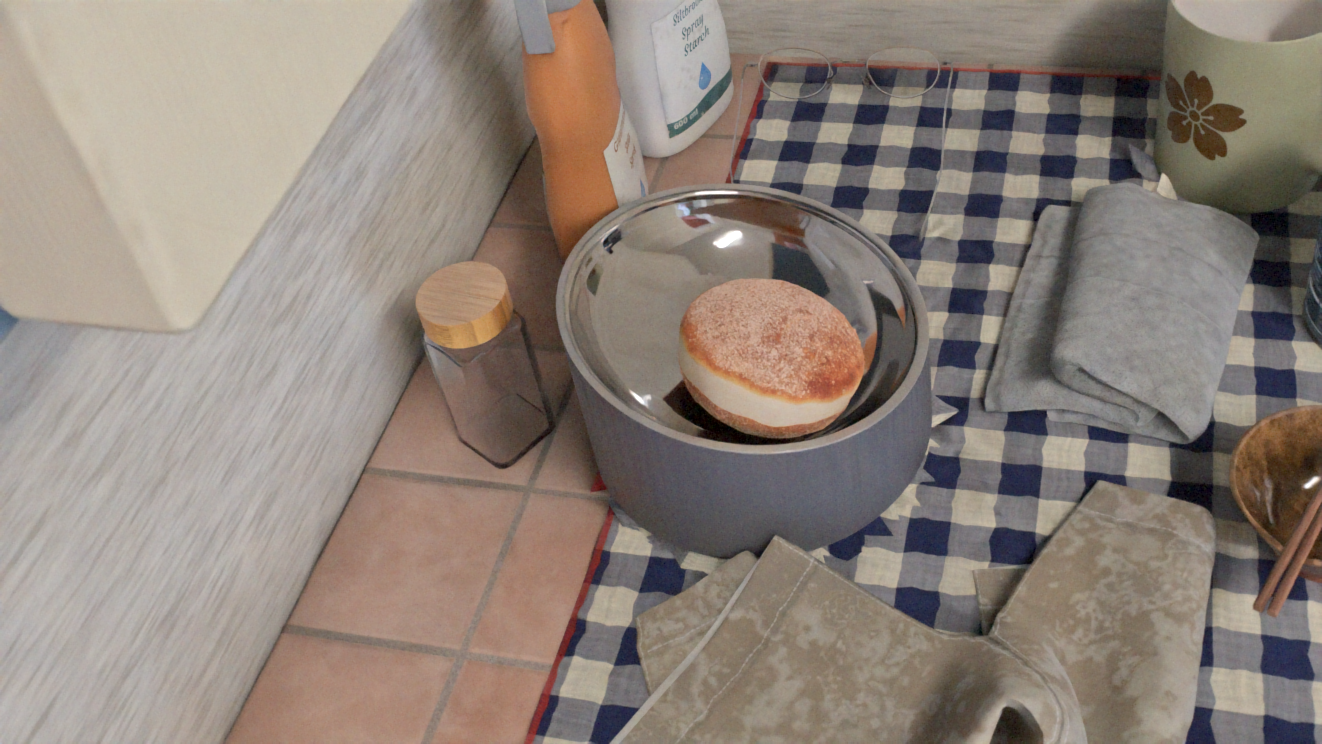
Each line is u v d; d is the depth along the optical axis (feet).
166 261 0.408
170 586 2.141
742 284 2.352
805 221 2.609
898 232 2.947
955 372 2.660
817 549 2.405
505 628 2.379
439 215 2.907
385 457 2.673
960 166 3.072
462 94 2.968
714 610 2.331
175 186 0.409
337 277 2.540
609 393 2.253
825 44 3.415
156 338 2.068
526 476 2.604
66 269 0.413
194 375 2.161
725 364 2.221
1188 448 2.480
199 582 2.211
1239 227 2.766
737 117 3.112
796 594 2.289
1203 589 2.210
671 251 2.586
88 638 1.973
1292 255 2.778
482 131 3.074
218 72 0.424
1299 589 2.261
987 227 2.925
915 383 2.334
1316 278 2.558
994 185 3.013
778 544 2.321
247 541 2.329
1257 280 2.738
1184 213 2.765
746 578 2.324
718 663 2.263
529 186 3.190
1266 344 2.625
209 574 2.234
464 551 2.500
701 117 3.205
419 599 2.439
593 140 2.675
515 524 2.529
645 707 2.232
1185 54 2.720
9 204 0.398
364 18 0.503
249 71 0.439
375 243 2.663
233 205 0.436
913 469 2.447
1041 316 2.680
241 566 2.317
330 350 2.535
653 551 2.445
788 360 2.230
